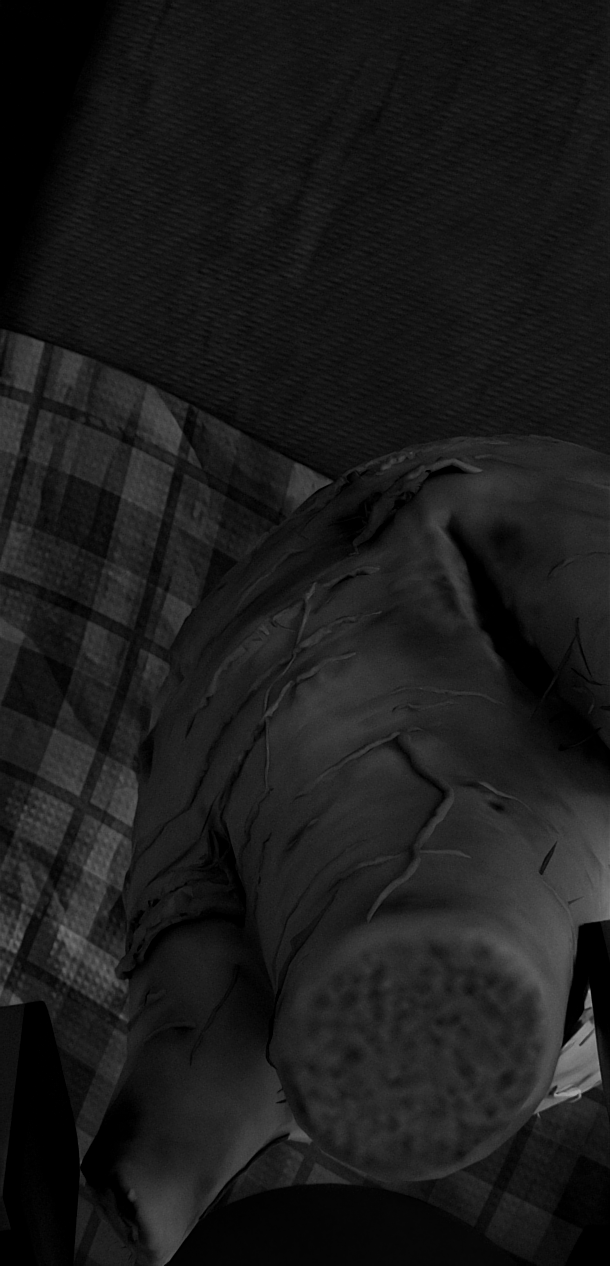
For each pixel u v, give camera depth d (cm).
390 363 48.1
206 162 49.6
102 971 50.6
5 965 51.4
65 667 50.8
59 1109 28.0
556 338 46.8
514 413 47.1
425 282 47.8
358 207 48.3
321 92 48.6
